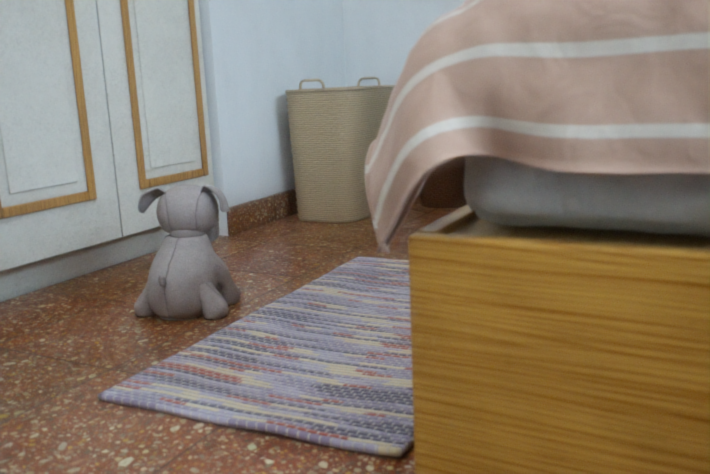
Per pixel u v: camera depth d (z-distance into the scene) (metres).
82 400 1.103
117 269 1.904
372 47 2.836
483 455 0.721
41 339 1.386
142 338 1.367
